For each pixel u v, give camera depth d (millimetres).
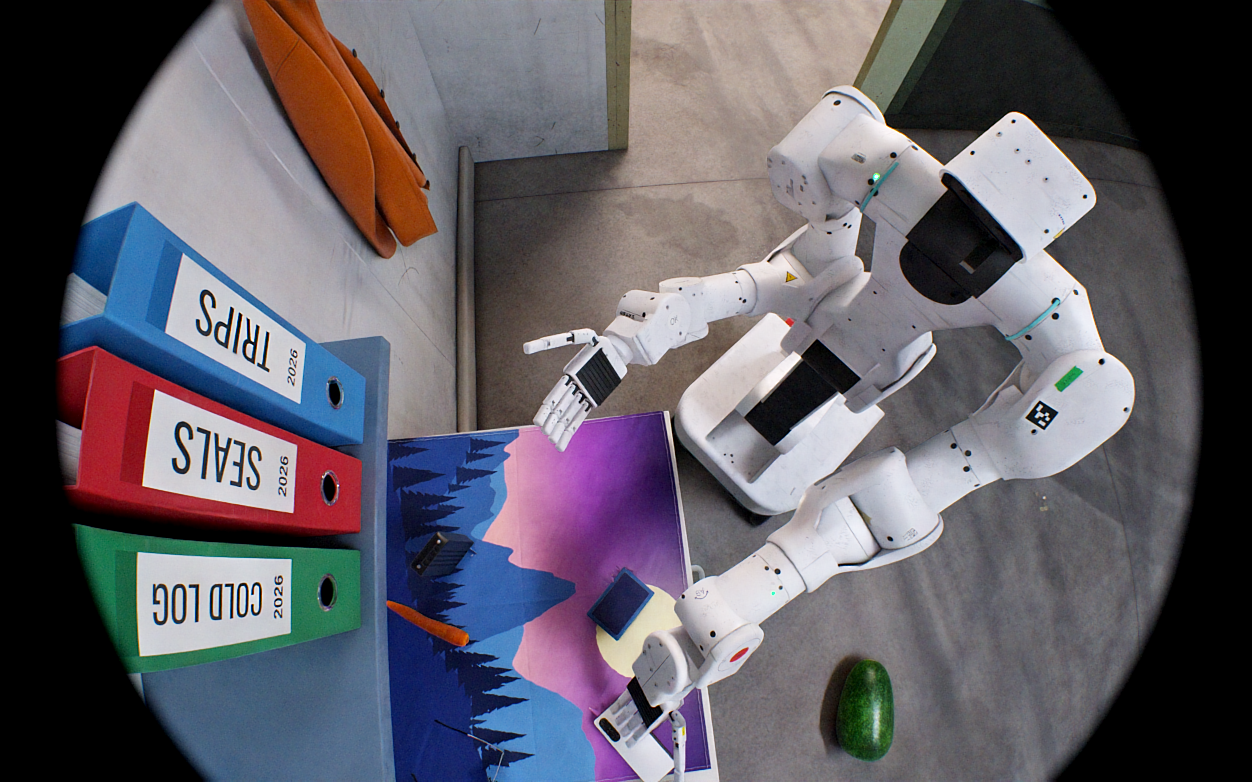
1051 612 1754
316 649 462
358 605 473
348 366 512
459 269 2018
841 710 1574
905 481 610
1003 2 1718
